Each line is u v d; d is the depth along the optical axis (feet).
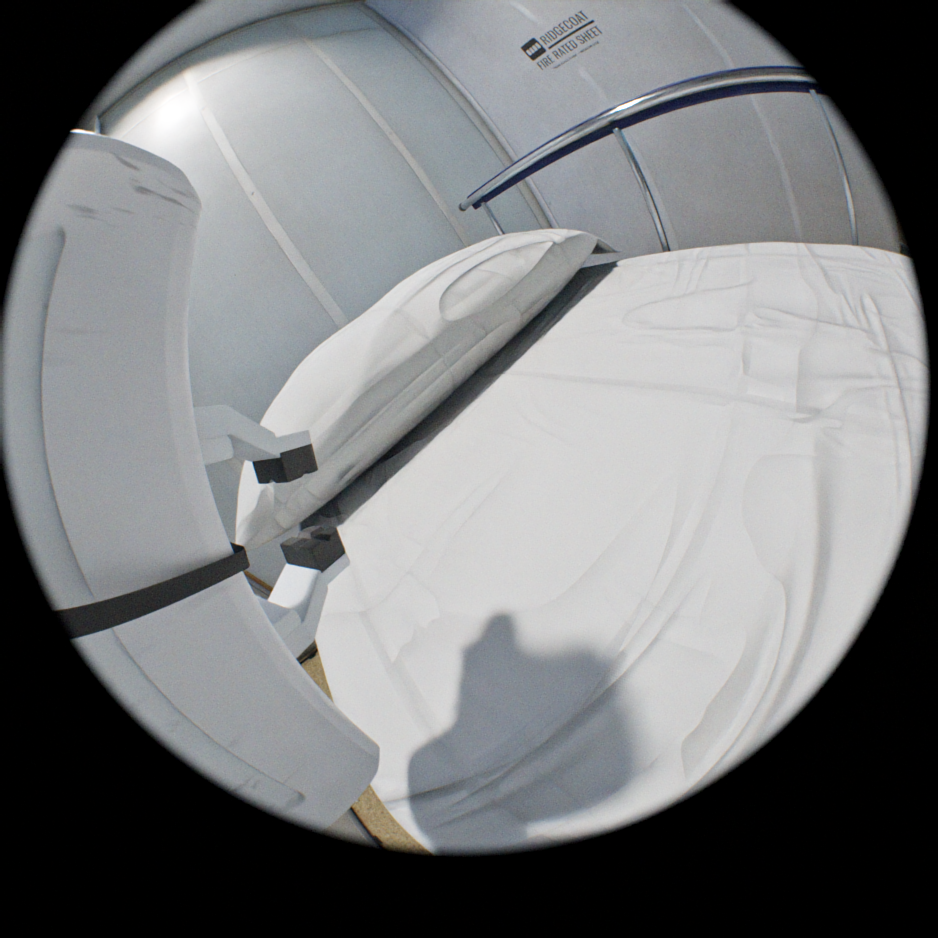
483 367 1.239
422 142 2.971
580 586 0.367
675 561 0.301
